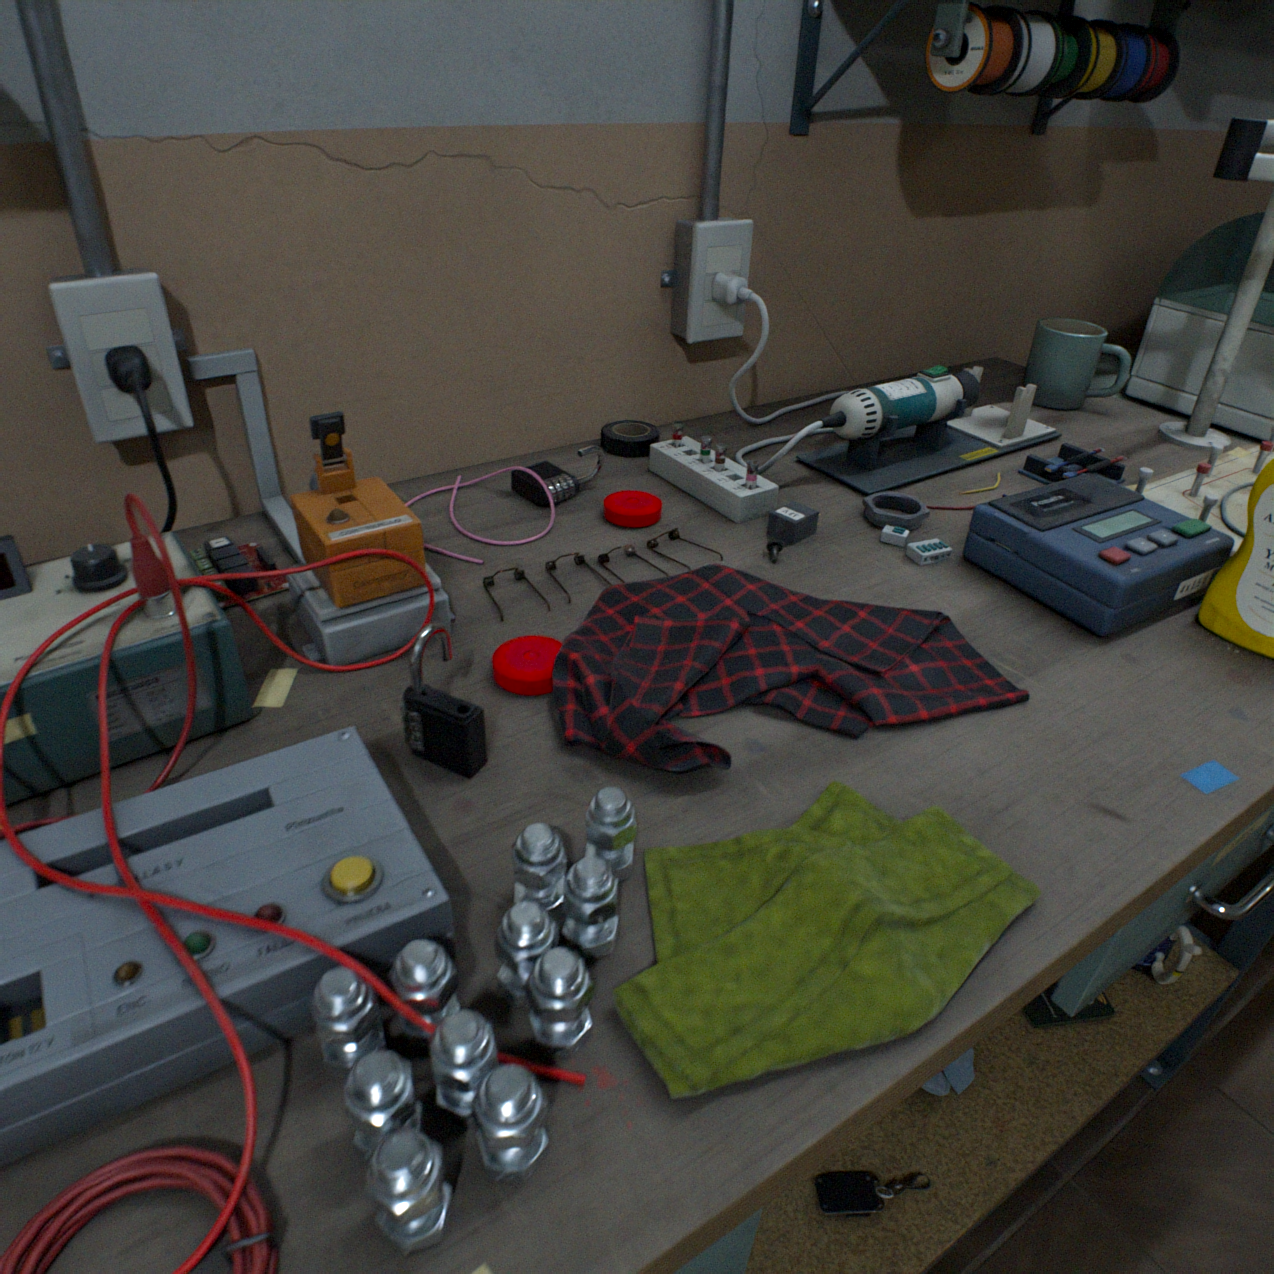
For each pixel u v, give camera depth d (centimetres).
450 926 37.7
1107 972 58.6
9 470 64.3
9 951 33.6
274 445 74.6
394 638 58.6
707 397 98.5
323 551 53.9
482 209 74.5
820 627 60.4
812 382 106.4
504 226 76.3
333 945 34.6
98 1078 31.2
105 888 35.6
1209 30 115.4
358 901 36.3
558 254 80.3
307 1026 35.9
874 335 108.3
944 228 106.0
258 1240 28.5
